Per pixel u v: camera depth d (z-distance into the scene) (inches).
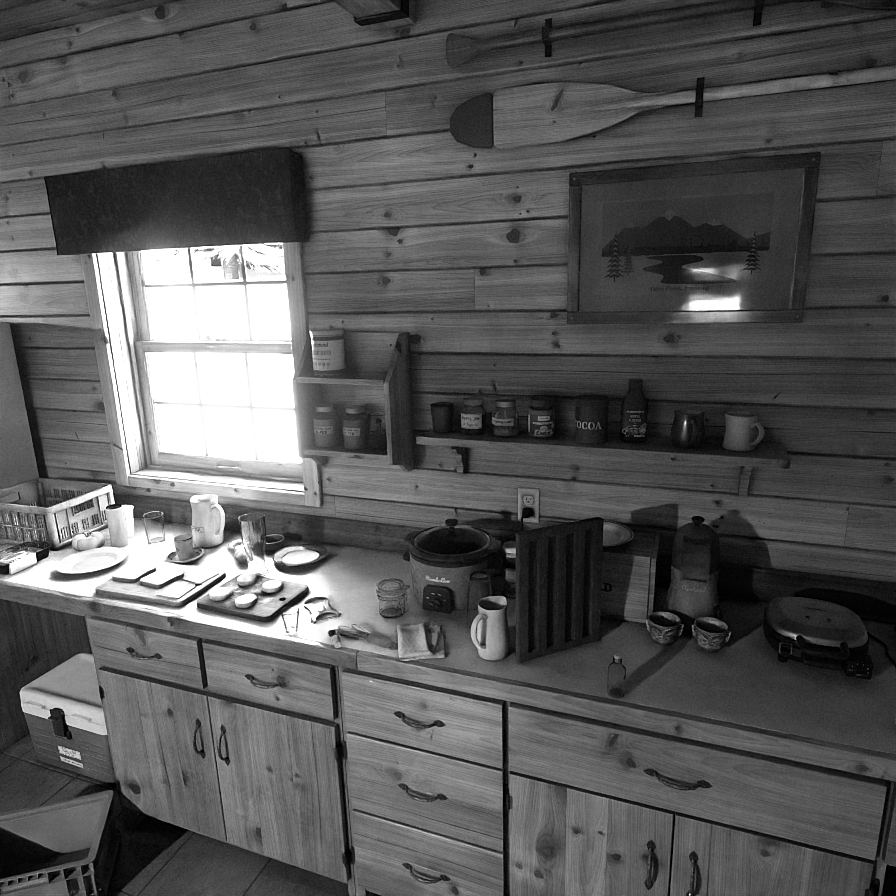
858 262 63.82
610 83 67.76
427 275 79.94
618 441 72.90
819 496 70.16
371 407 86.39
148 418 107.15
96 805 85.42
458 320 79.90
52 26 89.02
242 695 74.42
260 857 84.61
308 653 68.52
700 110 65.35
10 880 74.32
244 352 97.39
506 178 73.80
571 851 63.30
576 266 72.55
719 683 59.73
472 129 72.76
